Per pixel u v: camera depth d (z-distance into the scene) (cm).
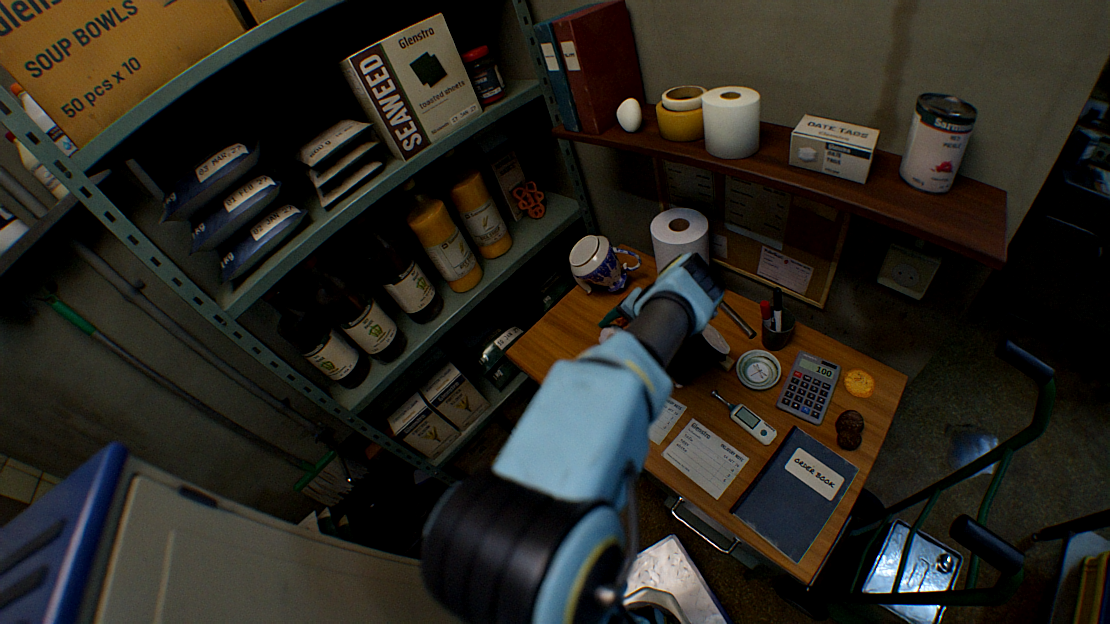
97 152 30.8
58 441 55.3
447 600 16.5
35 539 9.8
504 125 118.1
